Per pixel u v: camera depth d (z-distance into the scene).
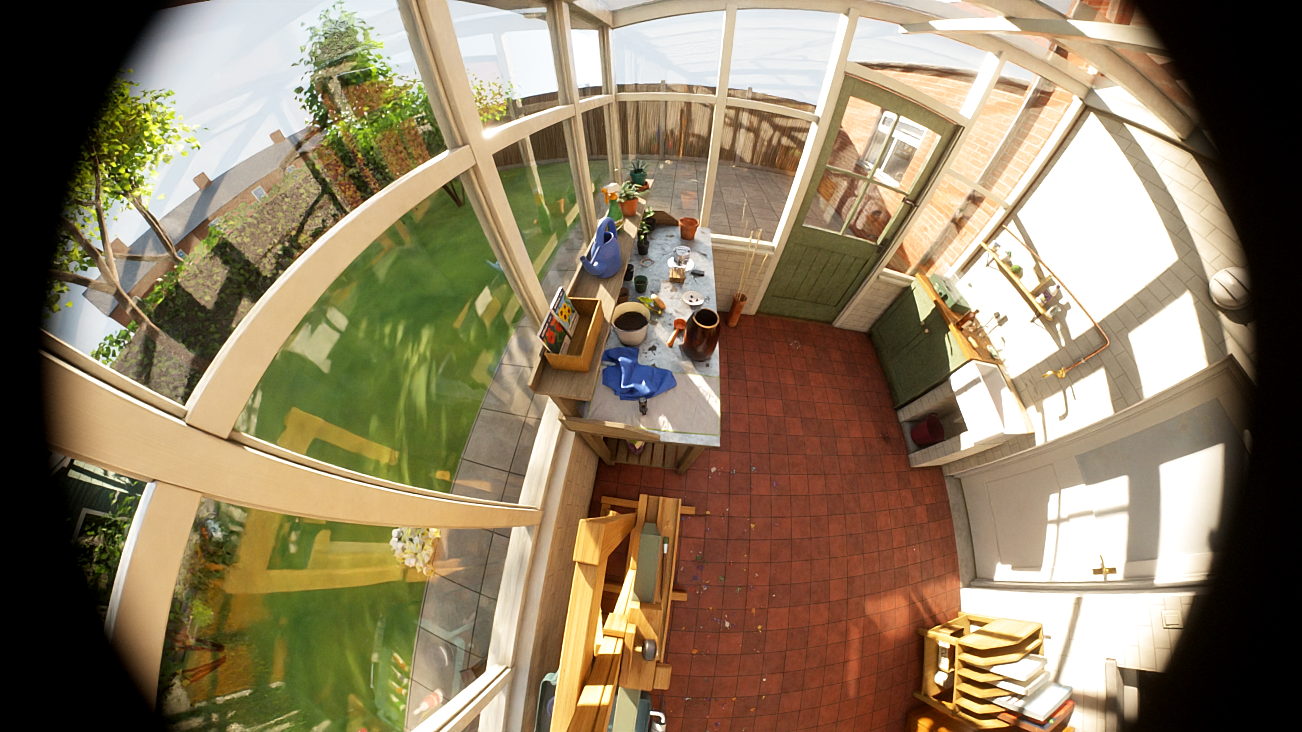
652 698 0.877
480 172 0.407
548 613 0.849
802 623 1.075
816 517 1.448
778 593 1.205
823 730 0.618
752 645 1.037
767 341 2.265
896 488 1.477
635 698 0.252
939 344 1.381
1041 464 0.726
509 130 0.445
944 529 1.222
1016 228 0.835
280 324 0.139
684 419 0.953
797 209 1.479
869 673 0.785
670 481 1.644
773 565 1.308
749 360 2.155
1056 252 0.577
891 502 1.426
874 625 0.971
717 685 0.908
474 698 0.347
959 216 1.313
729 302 2.348
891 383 1.941
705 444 0.901
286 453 0.148
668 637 1.101
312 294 0.171
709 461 1.710
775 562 1.317
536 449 1.037
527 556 0.771
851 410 1.867
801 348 2.221
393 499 0.290
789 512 1.487
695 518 1.507
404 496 0.313
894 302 1.914
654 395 0.988
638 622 0.310
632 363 1.049
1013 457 0.929
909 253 2.410
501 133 0.424
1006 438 0.864
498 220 0.509
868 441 1.710
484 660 0.892
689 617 1.167
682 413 0.966
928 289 1.457
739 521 1.482
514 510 0.682
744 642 1.053
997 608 0.589
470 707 0.310
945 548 1.140
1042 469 0.714
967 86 0.928
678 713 0.814
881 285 1.806
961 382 1.158
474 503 0.523
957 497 1.336
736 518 1.494
